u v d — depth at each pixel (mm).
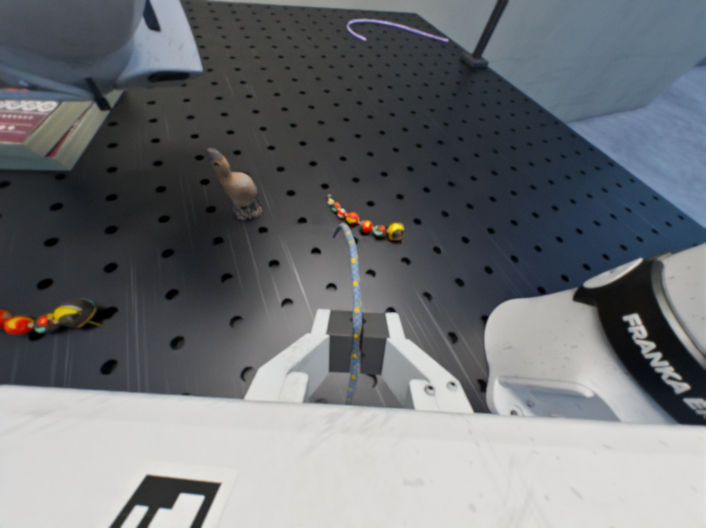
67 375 186
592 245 351
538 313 212
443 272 288
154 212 271
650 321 133
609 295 158
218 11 582
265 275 252
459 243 315
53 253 232
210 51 477
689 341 119
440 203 349
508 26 1154
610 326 150
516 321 229
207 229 270
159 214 271
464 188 375
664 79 2370
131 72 152
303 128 393
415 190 356
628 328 141
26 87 130
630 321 140
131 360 197
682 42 1948
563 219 372
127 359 197
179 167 311
